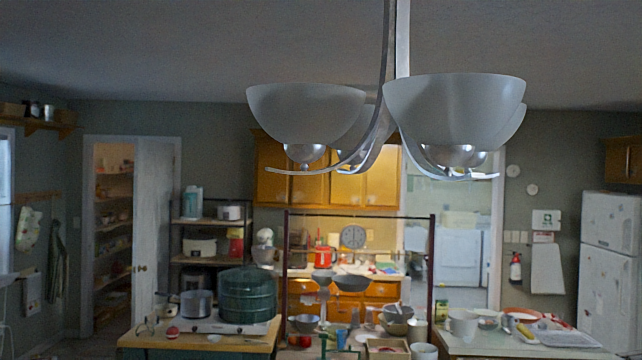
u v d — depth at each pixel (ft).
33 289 13.636
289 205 14.500
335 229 15.475
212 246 14.752
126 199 20.503
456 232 23.830
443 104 2.464
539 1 5.569
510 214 15.281
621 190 15.150
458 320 8.436
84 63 9.876
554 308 15.310
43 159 14.455
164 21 6.771
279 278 13.539
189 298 8.922
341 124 3.008
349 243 9.093
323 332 8.232
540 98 12.866
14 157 13.119
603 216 13.334
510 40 7.258
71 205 15.738
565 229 15.237
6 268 12.937
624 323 12.267
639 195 13.011
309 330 9.598
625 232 12.332
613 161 13.968
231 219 14.583
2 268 12.941
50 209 14.895
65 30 7.387
